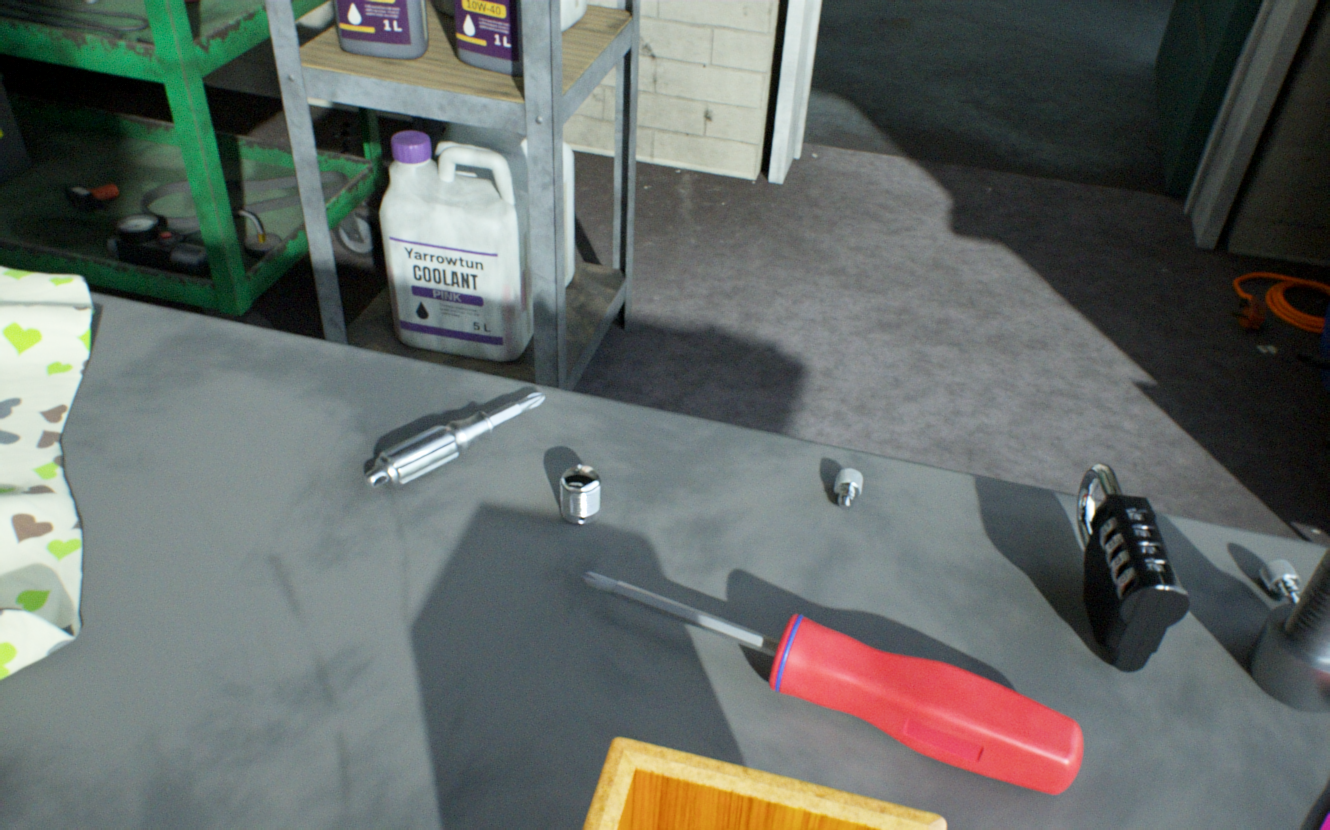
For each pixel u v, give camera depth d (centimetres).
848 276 207.4
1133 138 261.9
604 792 22.7
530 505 44.1
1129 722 37.2
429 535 42.6
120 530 42.1
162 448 45.9
